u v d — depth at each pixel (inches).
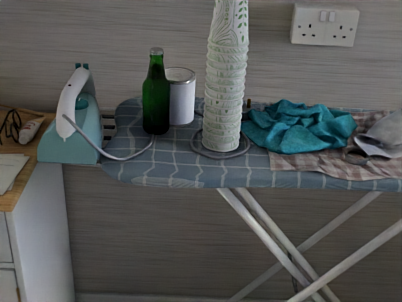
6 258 45.49
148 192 60.95
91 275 67.66
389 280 67.69
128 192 60.98
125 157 42.05
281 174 41.63
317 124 46.61
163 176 40.61
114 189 60.78
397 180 41.77
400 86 53.95
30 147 48.99
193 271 67.17
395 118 46.73
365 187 41.55
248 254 65.64
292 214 62.41
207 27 50.96
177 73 46.57
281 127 45.57
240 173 41.45
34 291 50.13
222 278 67.74
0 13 50.43
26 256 47.14
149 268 66.97
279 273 67.22
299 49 52.02
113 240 64.66
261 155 43.87
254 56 52.43
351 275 67.30
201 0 49.65
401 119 46.28
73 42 51.84
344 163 43.43
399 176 42.17
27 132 49.12
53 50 52.28
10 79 53.90
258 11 50.13
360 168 42.91
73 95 40.34
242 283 68.16
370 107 55.19
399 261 66.03
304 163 43.01
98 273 67.47
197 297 69.09
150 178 40.46
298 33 49.49
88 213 62.58
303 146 44.15
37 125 51.08
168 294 69.28
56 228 57.22
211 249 65.27
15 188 43.50
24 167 46.16
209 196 61.17
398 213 62.21
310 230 63.62
